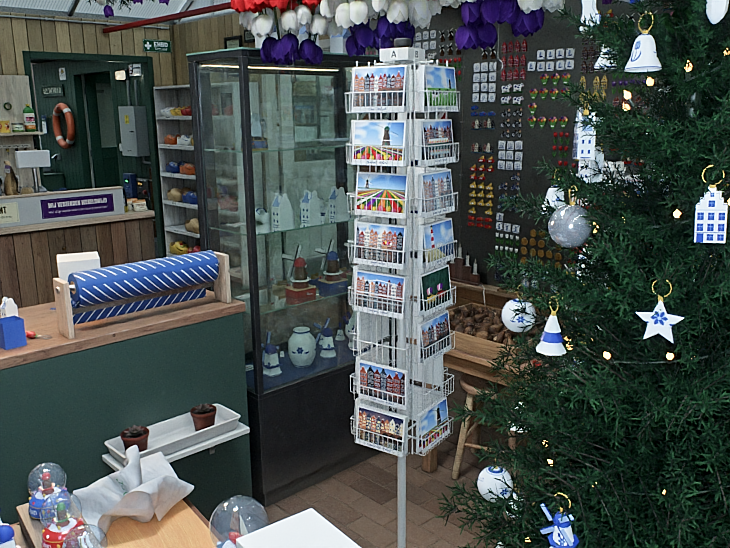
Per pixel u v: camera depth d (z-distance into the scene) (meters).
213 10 5.131
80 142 9.124
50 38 6.200
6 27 5.946
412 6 1.967
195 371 2.458
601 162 1.111
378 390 1.809
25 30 6.051
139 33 6.743
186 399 2.451
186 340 2.412
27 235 4.275
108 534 1.532
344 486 3.010
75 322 2.265
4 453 2.052
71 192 4.382
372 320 1.915
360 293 1.791
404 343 1.874
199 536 1.521
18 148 6.145
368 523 2.740
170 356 2.379
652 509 0.916
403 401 1.795
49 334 2.212
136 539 1.513
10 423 2.049
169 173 6.940
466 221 4.628
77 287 2.158
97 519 1.563
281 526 1.031
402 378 1.782
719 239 0.791
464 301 4.746
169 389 2.398
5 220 4.148
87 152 9.207
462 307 3.168
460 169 4.592
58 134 9.424
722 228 0.787
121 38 6.635
